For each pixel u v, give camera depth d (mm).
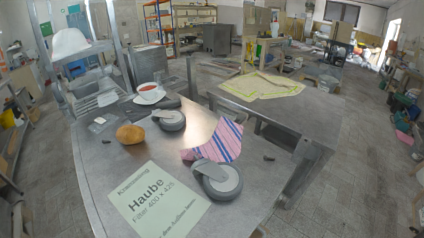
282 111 731
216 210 299
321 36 6839
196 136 492
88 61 4215
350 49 5374
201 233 260
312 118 680
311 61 4149
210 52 4107
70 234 672
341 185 968
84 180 340
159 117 546
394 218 628
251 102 803
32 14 325
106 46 653
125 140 416
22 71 2051
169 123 496
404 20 2455
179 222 274
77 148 436
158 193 326
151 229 258
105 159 406
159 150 442
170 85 1695
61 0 2748
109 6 549
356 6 5510
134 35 4994
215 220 281
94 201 296
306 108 756
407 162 991
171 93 749
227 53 4011
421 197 586
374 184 907
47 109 2067
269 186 341
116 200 303
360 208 782
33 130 1563
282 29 9760
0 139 1041
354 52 5495
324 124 639
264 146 449
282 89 937
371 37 5616
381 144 1266
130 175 367
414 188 742
